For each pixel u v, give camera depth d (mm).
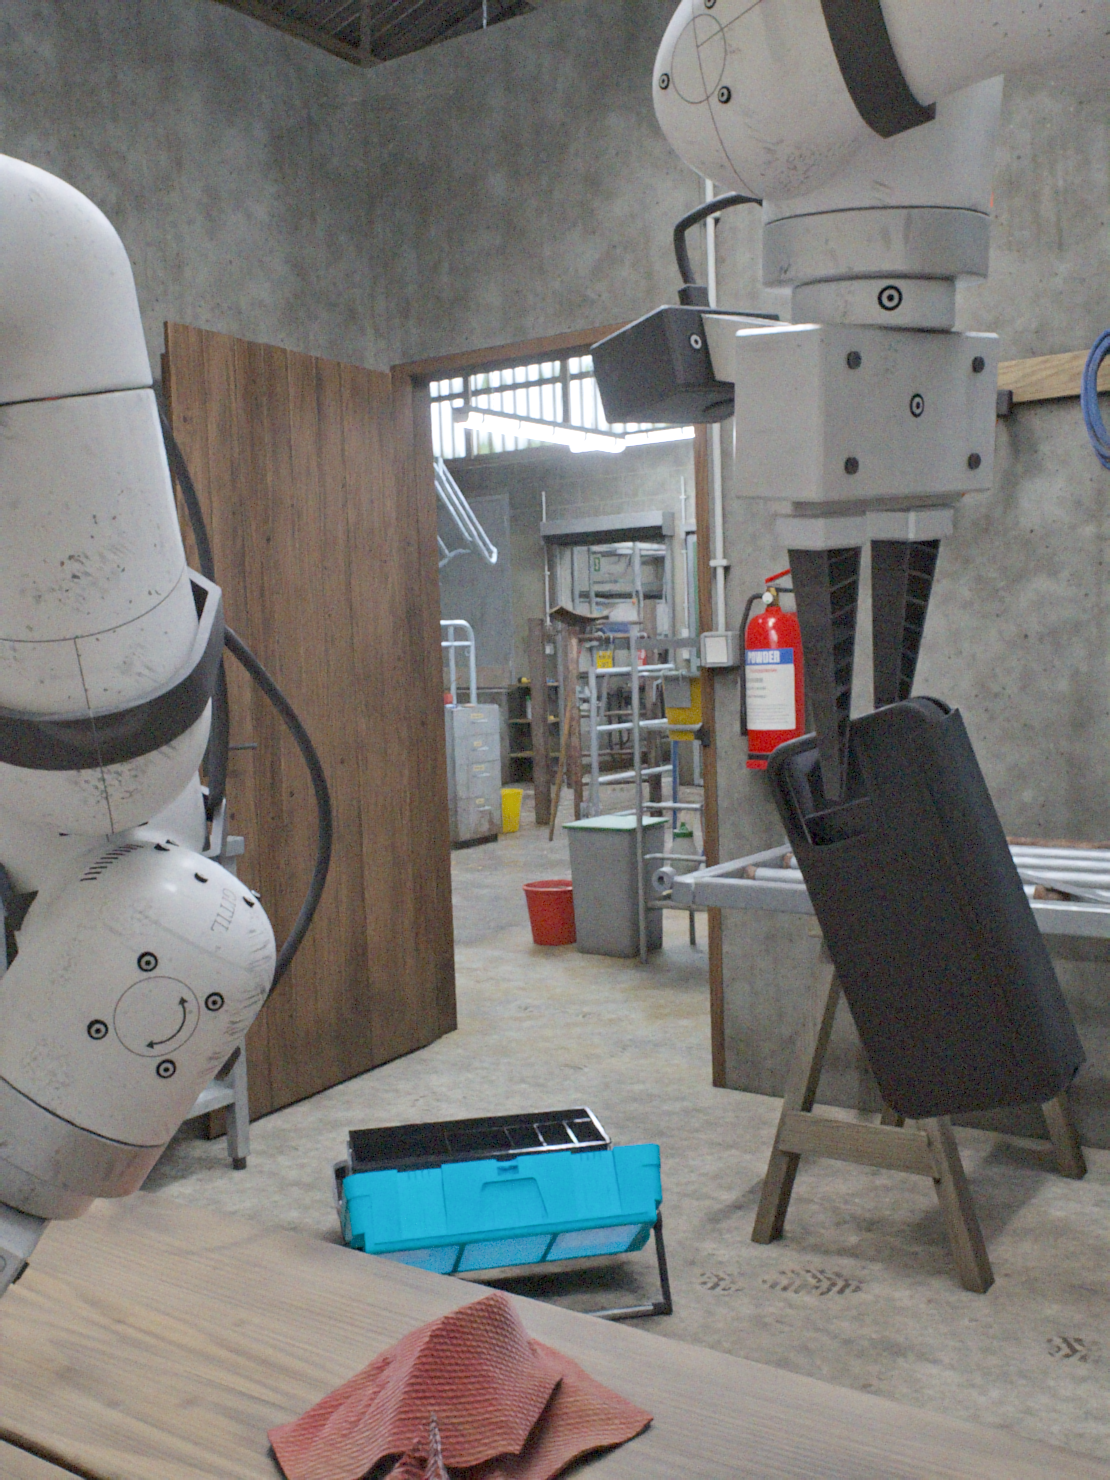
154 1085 469
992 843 514
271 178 4119
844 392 479
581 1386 625
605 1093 3979
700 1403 621
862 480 492
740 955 3921
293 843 3957
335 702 4109
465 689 13704
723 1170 3369
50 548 423
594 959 5679
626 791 12092
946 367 514
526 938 6137
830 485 481
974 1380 2384
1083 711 3362
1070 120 3281
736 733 3878
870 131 431
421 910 4467
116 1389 651
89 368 421
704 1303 2696
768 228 501
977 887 513
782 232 492
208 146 3927
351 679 4170
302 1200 3278
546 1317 705
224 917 475
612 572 17619
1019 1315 2604
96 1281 765
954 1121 3613
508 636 13320
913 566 552
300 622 3983
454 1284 746
